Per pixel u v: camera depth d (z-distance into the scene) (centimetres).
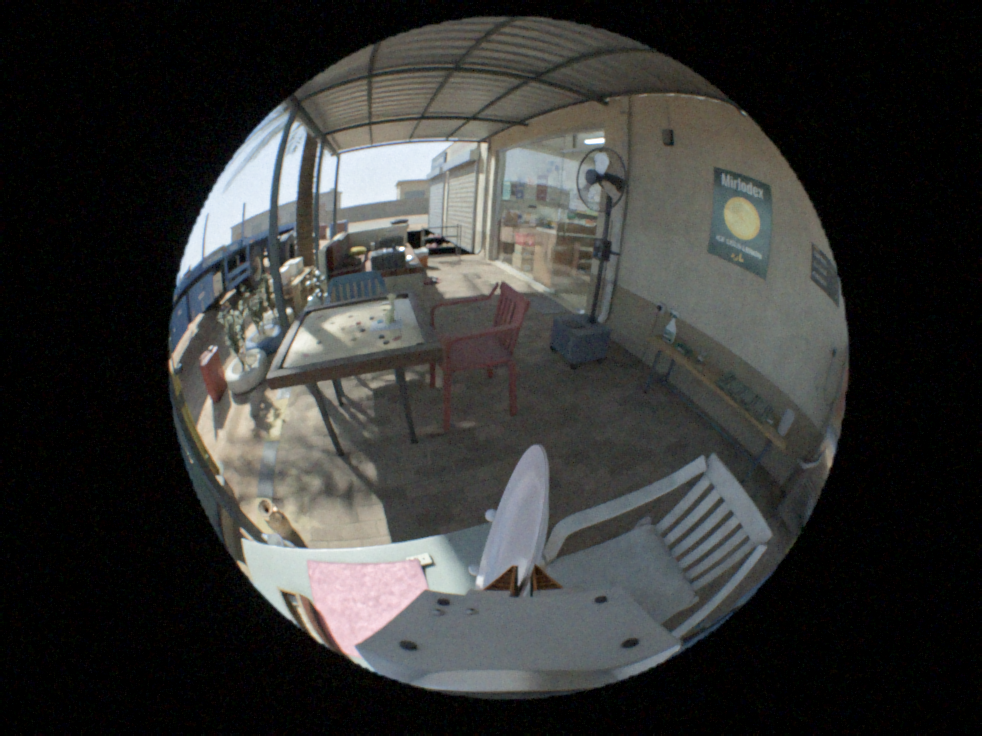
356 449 151.9
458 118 308.4
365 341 126.3
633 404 210.3
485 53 114.3
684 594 49.7
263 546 29.9
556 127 297.5
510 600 10.0
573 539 115.6
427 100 227.5
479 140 491.6
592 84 166.6
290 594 21.5
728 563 42.8
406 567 39.9
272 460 124.6
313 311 155.8
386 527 111.8
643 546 72.2
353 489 126.9
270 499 100.0
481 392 213.3
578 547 111.4
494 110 293.7
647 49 45.6
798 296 101.7
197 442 70.1
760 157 81.5
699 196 163.6
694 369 174.1
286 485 113.8
